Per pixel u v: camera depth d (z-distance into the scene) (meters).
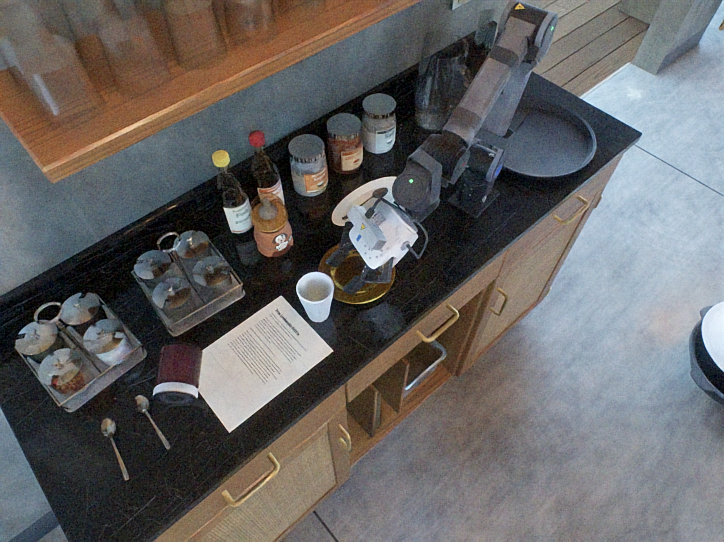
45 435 0.906
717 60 3.039
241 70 0.740
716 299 2.110
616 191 2.451
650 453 1.764
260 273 1.099
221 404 0.936
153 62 0.751
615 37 3.177
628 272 2.188
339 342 1.006
